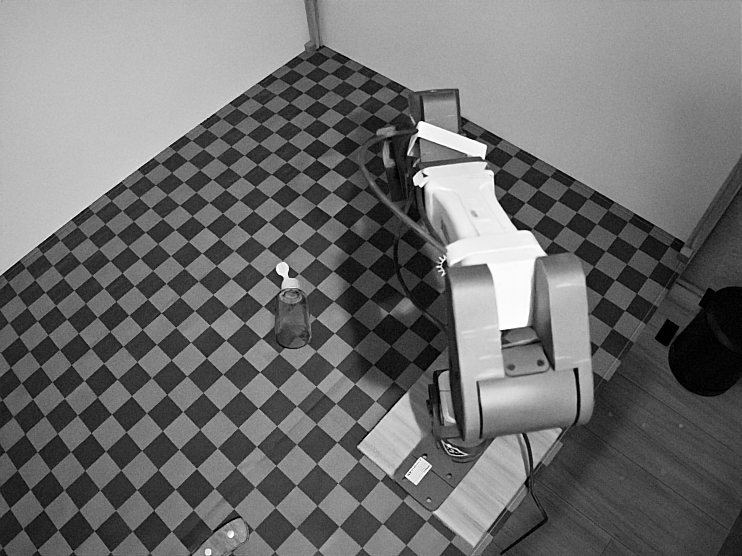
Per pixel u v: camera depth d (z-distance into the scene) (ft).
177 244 3.183
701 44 2.210
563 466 4.612
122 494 2.435
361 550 2.266
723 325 4.242
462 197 1.624
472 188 1.674
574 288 1.219
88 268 3.131
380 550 2.262
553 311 1.222
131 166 3.482
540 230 3.087
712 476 4.453
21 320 2.967
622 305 2.806
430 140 1.940
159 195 3.396
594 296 2.845
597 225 3.083
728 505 4.311
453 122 1.964
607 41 2.524
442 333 2.787
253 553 2.279
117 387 2.724
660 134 2.656
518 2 2.721
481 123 3.519
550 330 1.236
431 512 2.311
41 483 2.472
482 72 3.219
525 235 1.374
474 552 2.234
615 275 2.904
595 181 3.170
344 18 3.736
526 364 1.264
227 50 3.549
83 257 3.176
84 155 3.170
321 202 3.284
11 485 2.469
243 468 2.480
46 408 2.678
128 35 2.958
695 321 4.592
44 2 2.502
